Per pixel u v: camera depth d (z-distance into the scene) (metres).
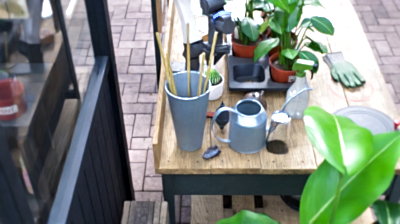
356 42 2.420
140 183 2.830
